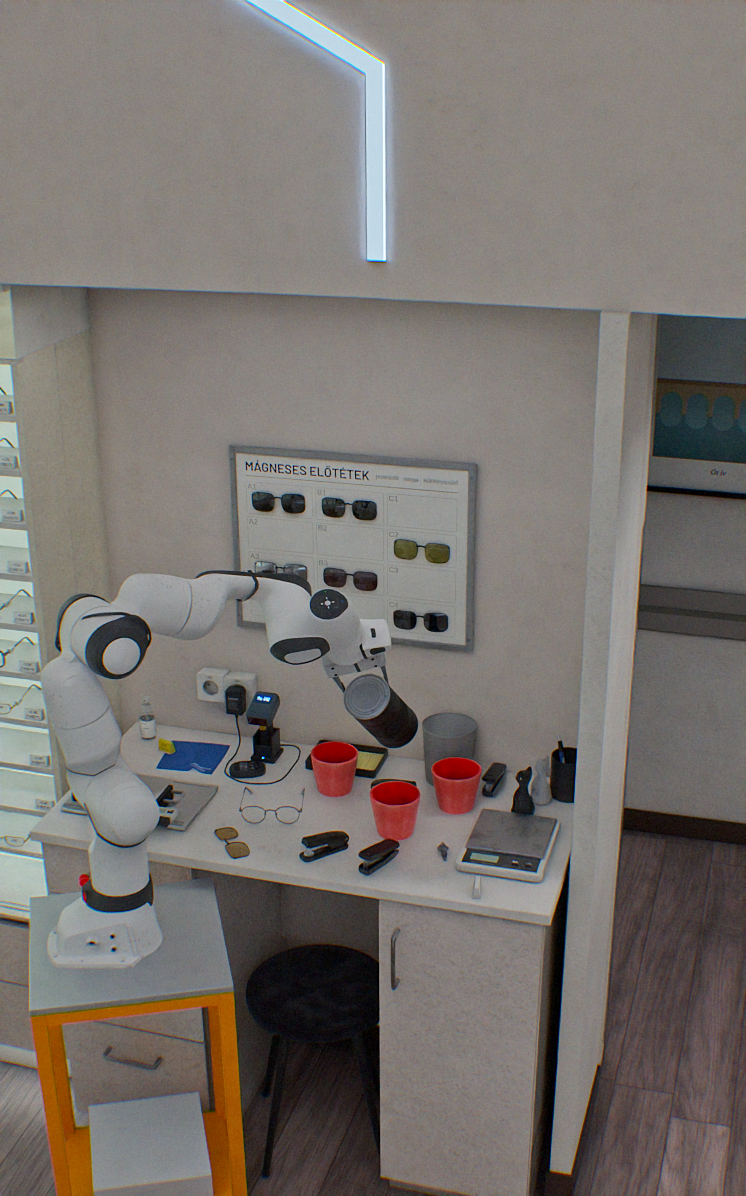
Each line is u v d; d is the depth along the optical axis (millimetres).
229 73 2501
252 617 3328
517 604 3140
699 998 3916
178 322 3114
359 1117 3497
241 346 3094
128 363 3187
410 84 2420
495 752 3296
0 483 3207
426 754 3223
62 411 3101
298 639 2689
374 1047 3730
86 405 3205
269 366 3093
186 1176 2890
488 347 2939
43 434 3032
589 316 2855
